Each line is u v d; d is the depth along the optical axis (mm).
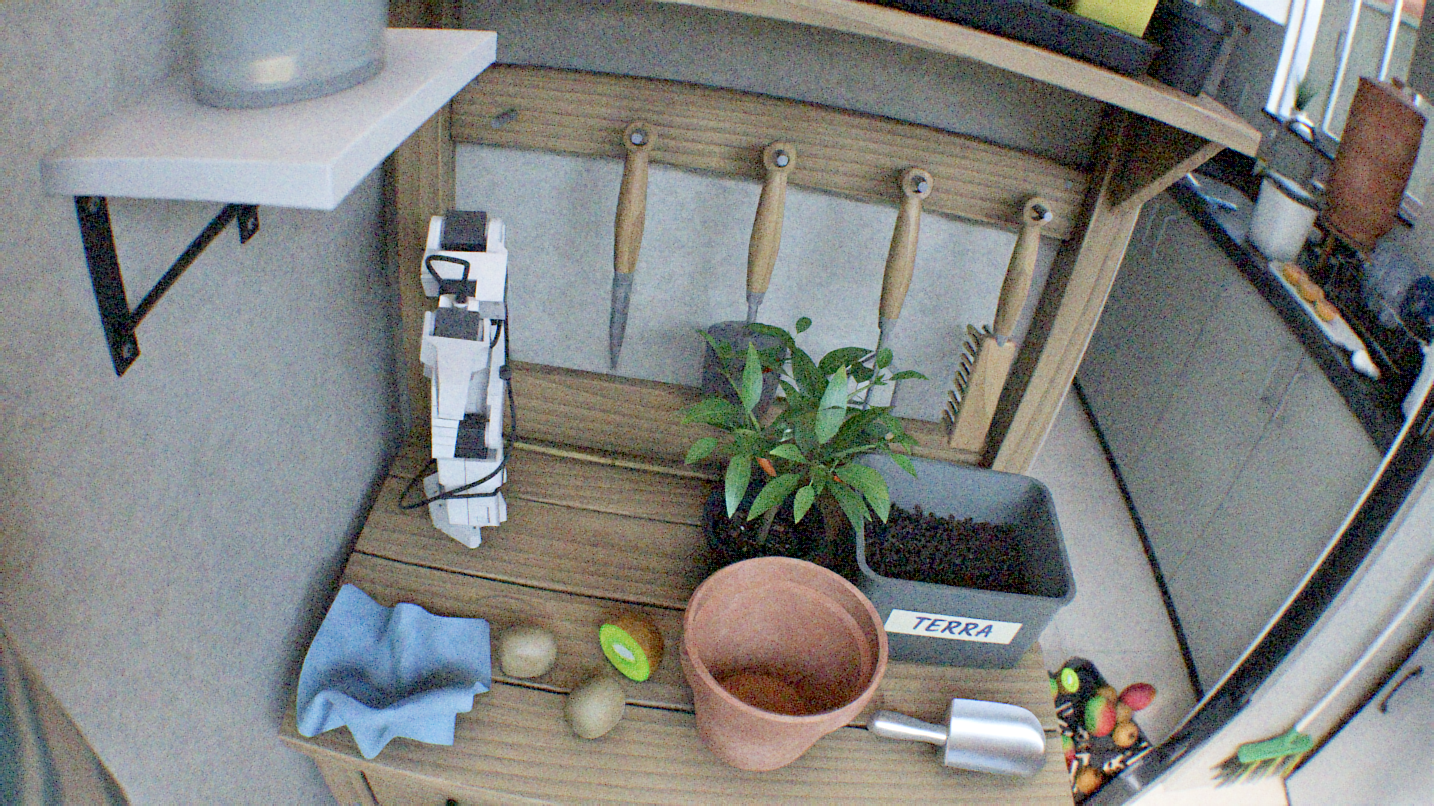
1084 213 641
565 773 552
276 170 252
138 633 371
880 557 681
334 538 698
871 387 691
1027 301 733
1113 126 589
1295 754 1290
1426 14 1014
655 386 801
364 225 674
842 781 573
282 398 561
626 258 656
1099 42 420
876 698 641
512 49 625
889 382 799
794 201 694
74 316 298
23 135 232
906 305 747
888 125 623
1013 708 602
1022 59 430
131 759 349
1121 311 2254
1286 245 1548
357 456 741
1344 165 1472
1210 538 1635
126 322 331
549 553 724
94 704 318
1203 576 1632
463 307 498
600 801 537
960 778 580
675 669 644
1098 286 664
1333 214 1560
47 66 235
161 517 400
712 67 627
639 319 776
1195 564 1678
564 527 752
